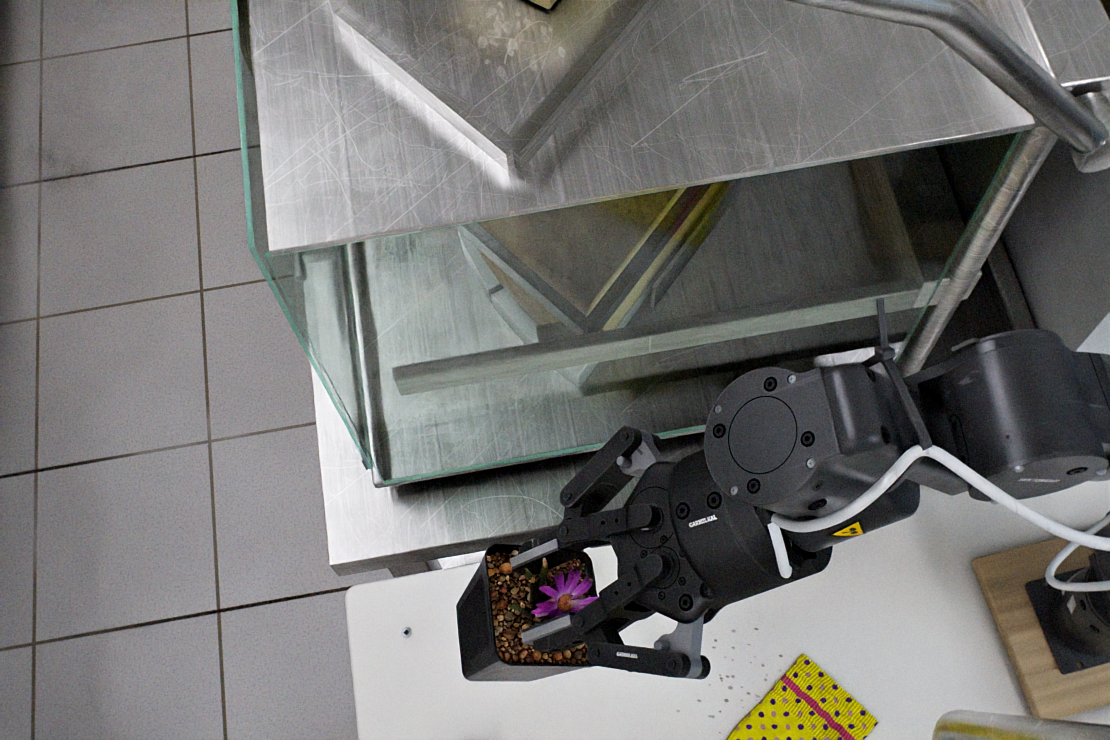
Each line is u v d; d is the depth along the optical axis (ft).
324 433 3.617
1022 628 3.249
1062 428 1.546
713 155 2.245
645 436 2.077
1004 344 1.607
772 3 2.390
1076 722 2.099
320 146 2.289
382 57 2.322
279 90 2.348
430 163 2.263
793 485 1.560
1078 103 2.032
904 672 3.255
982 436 1.587
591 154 2.257
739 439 1.633
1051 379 1.577
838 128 2.259
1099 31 2.192
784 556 1.751
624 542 2.014
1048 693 3.176
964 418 1.619
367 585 3.416
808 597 3.351
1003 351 1.599
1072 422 1.554
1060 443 1.537
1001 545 3.391
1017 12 2.243
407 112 2.314
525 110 2.305
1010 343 1.605
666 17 2.386
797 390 1.591
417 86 2.290
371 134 2.296
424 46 2.380
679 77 2.323
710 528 1.811
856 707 3.213
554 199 2.218
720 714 3.229
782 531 1.823
